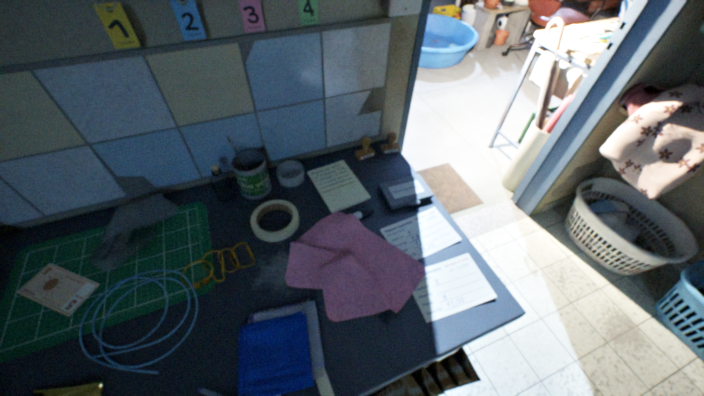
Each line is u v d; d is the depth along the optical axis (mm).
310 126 769
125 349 515
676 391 1268
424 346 530
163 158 677
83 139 587
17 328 529
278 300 577
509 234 1771
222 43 564
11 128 529
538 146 1718
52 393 464
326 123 782
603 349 1369
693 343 1353
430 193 744
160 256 628
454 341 537
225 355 513
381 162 838
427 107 2622
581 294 1538
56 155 587
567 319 1453
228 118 670
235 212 711
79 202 673
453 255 651
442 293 593
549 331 1415
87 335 527
